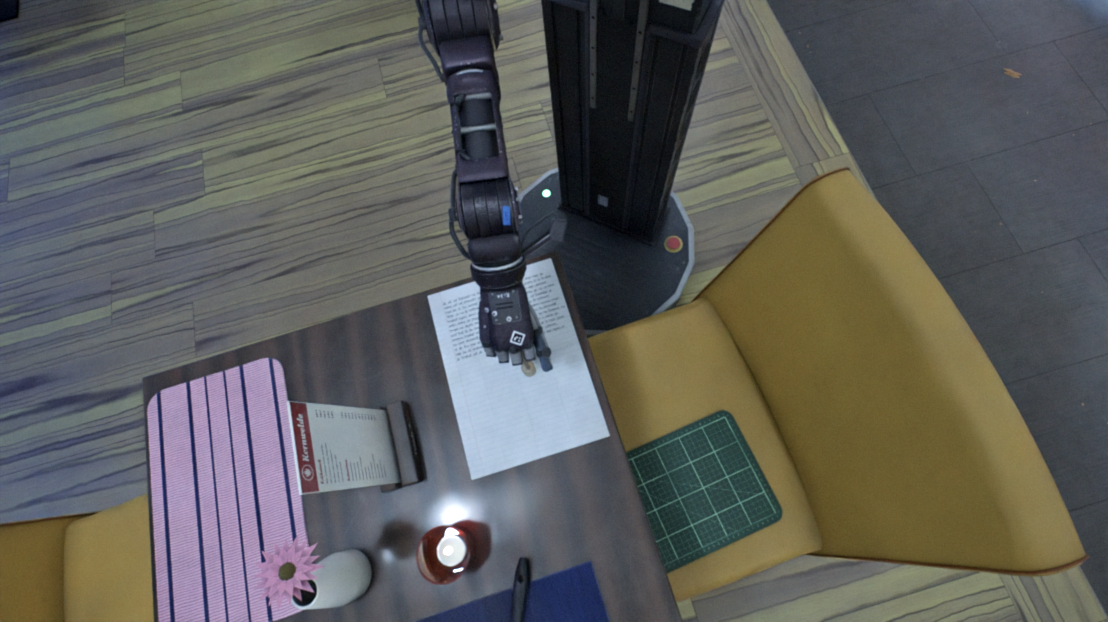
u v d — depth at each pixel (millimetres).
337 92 1947
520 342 635
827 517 949
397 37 2011
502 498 763
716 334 1103
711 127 1799
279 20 2076
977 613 1314
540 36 1969
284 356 852
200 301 1718
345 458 665
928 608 1324
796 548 970
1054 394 1463
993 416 649
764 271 940
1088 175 1658
